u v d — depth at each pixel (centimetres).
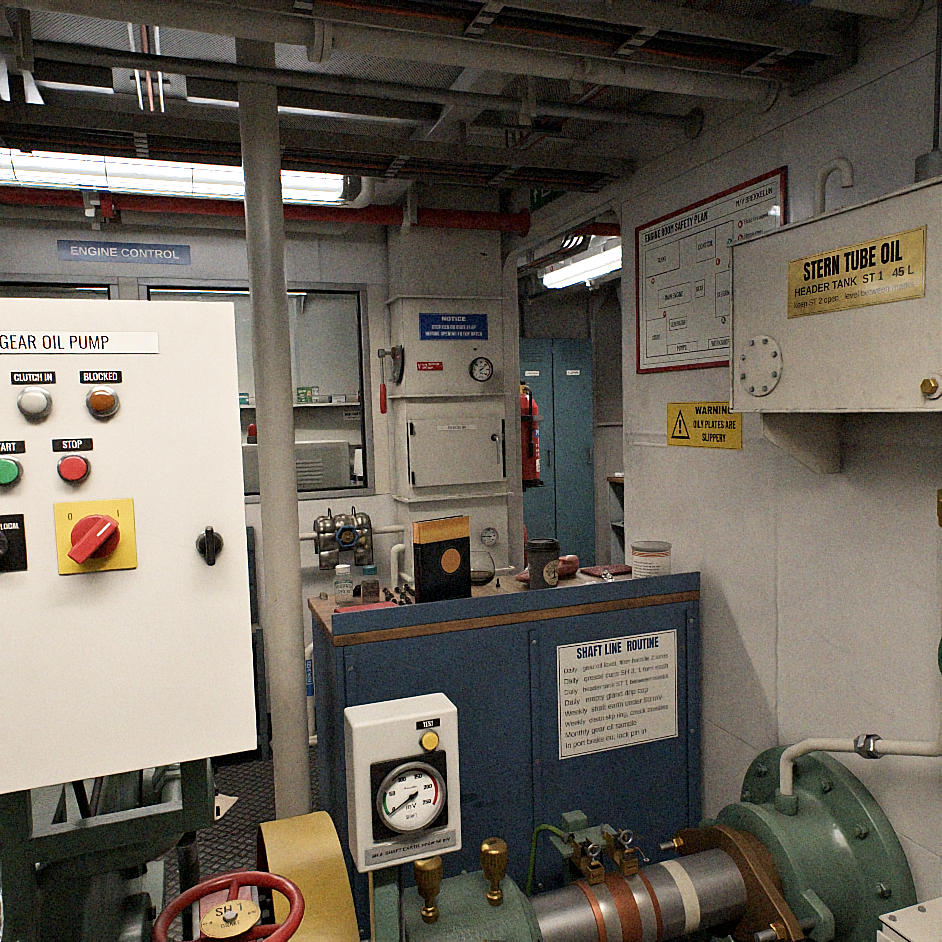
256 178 185.5
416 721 109.0
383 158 227.1
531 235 318.1
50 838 90.3
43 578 74.7
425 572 195.4
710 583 220.3
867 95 162.7
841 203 170.2
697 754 220.5
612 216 315.4
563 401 545.1
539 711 202.0
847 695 176.3
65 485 74.8
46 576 74.8
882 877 165.0
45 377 73.5
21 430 73.3
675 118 211.7
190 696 80.0
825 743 166.7
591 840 175.6
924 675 157.4
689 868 170.7
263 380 189.5
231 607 80.8
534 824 203.8
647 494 247.9
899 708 163.5
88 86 205.1
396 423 338.7
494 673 197.6
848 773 176.0
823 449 172.0
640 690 212.5
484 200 329.0
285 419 191.6
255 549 326.8
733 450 207.8
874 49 160.6
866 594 169.6
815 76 172.9
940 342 123.3
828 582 179.5
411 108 236.8
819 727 184.8
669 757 217.4
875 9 150.3
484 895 152.5
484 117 244.7
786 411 154.6
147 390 76.7
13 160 220.3
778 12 184.7
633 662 211.2
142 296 305.3
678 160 223.5
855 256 137.4
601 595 206.6
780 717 197.0
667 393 234.6
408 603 206.7
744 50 167.1
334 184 250.3
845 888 169.9
